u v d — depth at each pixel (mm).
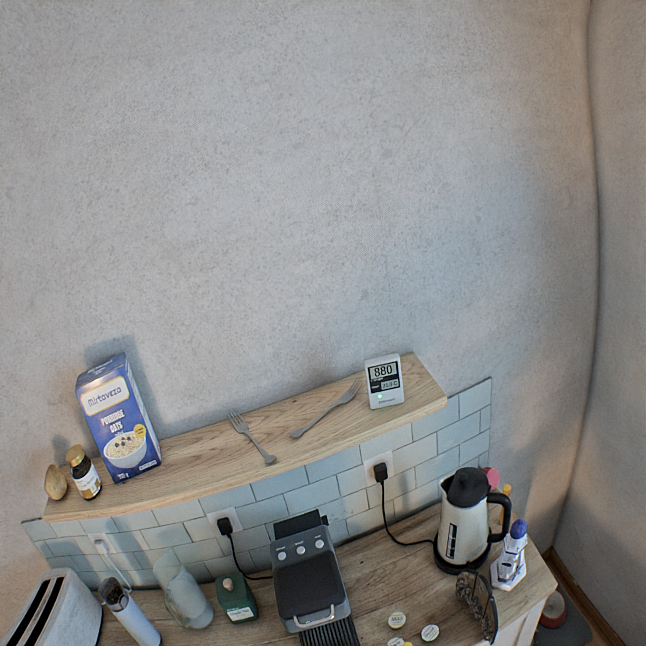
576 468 1376
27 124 634
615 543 1102
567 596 1362
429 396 845
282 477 1025
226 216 818
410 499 1150
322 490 1065
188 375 900
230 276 856
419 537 1083
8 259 707
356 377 970
